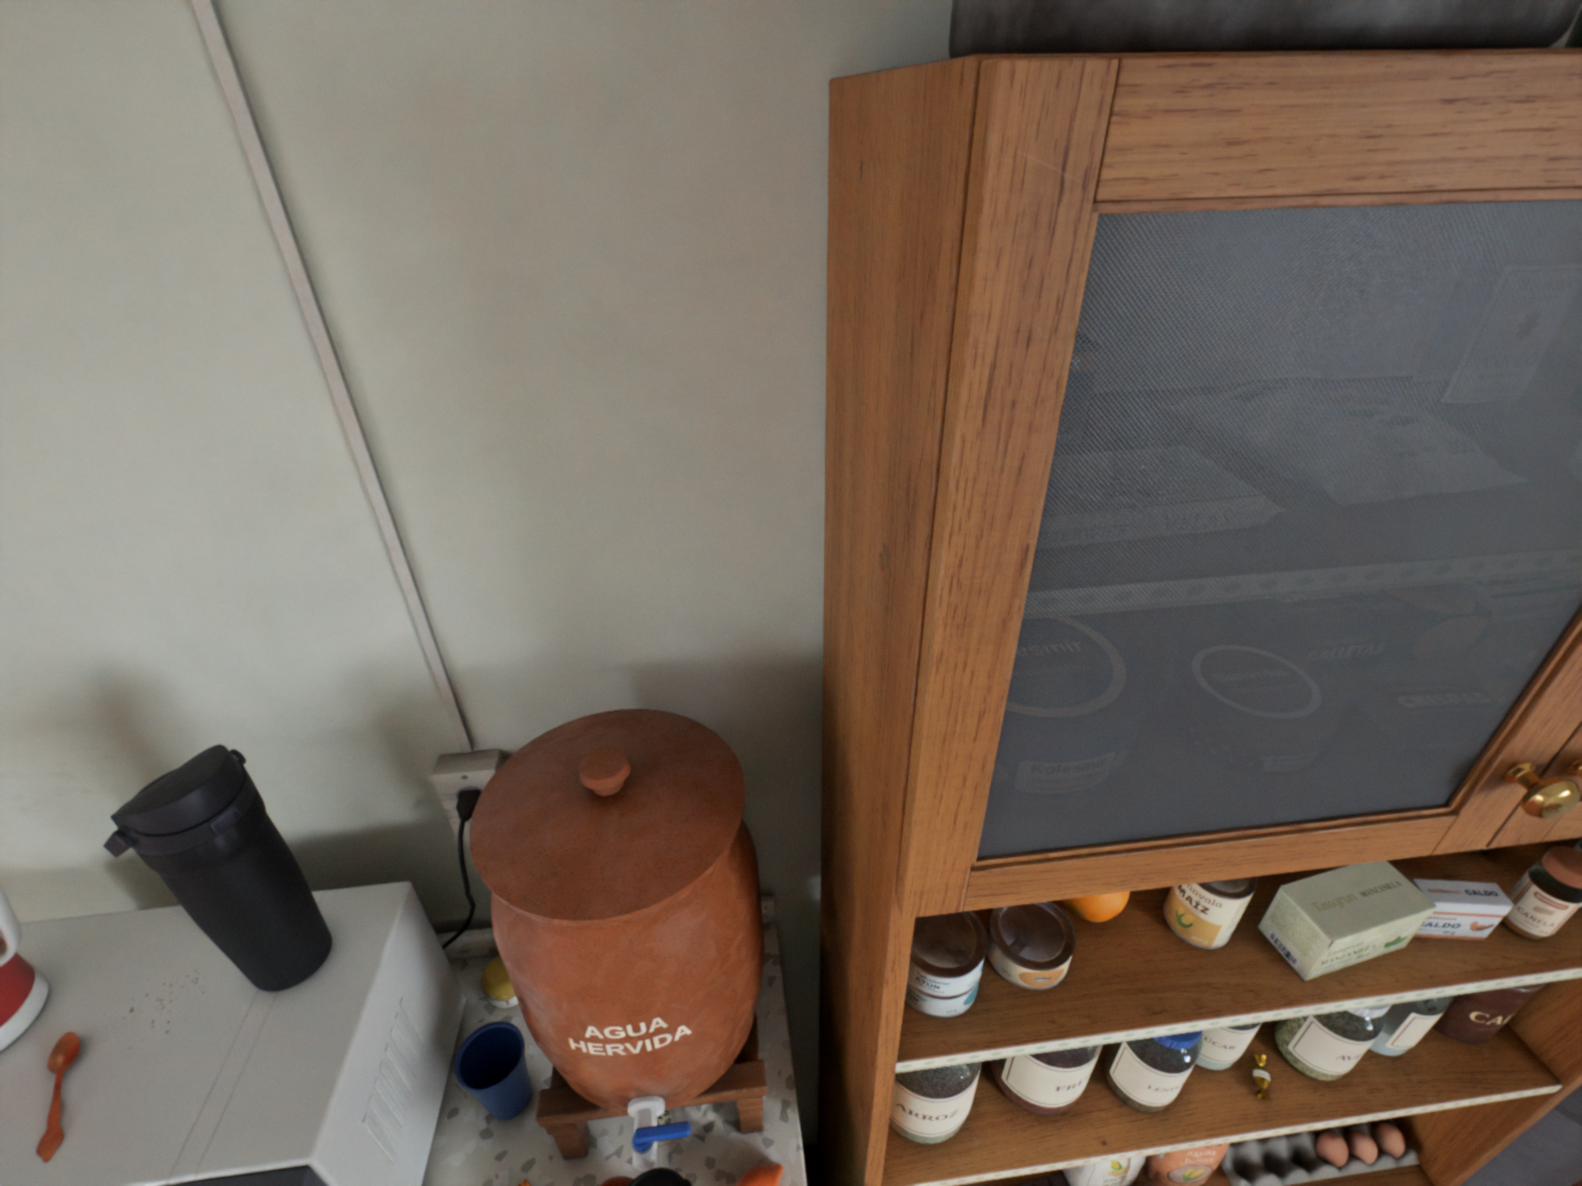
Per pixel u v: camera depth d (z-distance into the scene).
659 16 0.530
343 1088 0.676
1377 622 0.439
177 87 0.520
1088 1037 0.717
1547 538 0.419
